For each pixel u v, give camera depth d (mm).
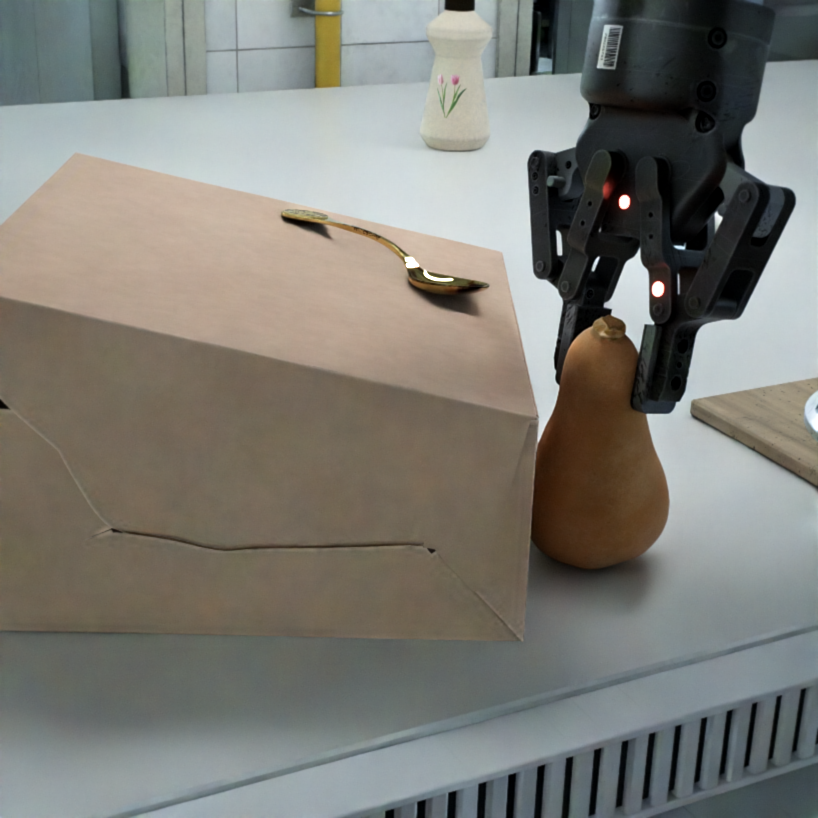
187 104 1706
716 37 577
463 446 567
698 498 738
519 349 634
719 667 595
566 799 554
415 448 568
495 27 2076
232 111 1673
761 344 962
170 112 1658
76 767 517
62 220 648
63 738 533
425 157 1471
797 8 599
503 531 583
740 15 579
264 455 569
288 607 597
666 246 599
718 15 576
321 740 536
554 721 556
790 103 1820
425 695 565
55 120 1597
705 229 617
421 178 1384
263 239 695
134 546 586
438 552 586
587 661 591
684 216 600
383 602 596
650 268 607
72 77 2105
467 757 533
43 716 545
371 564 589
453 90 1479
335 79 1922
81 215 662
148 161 1421
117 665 579
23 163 1399
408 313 643
